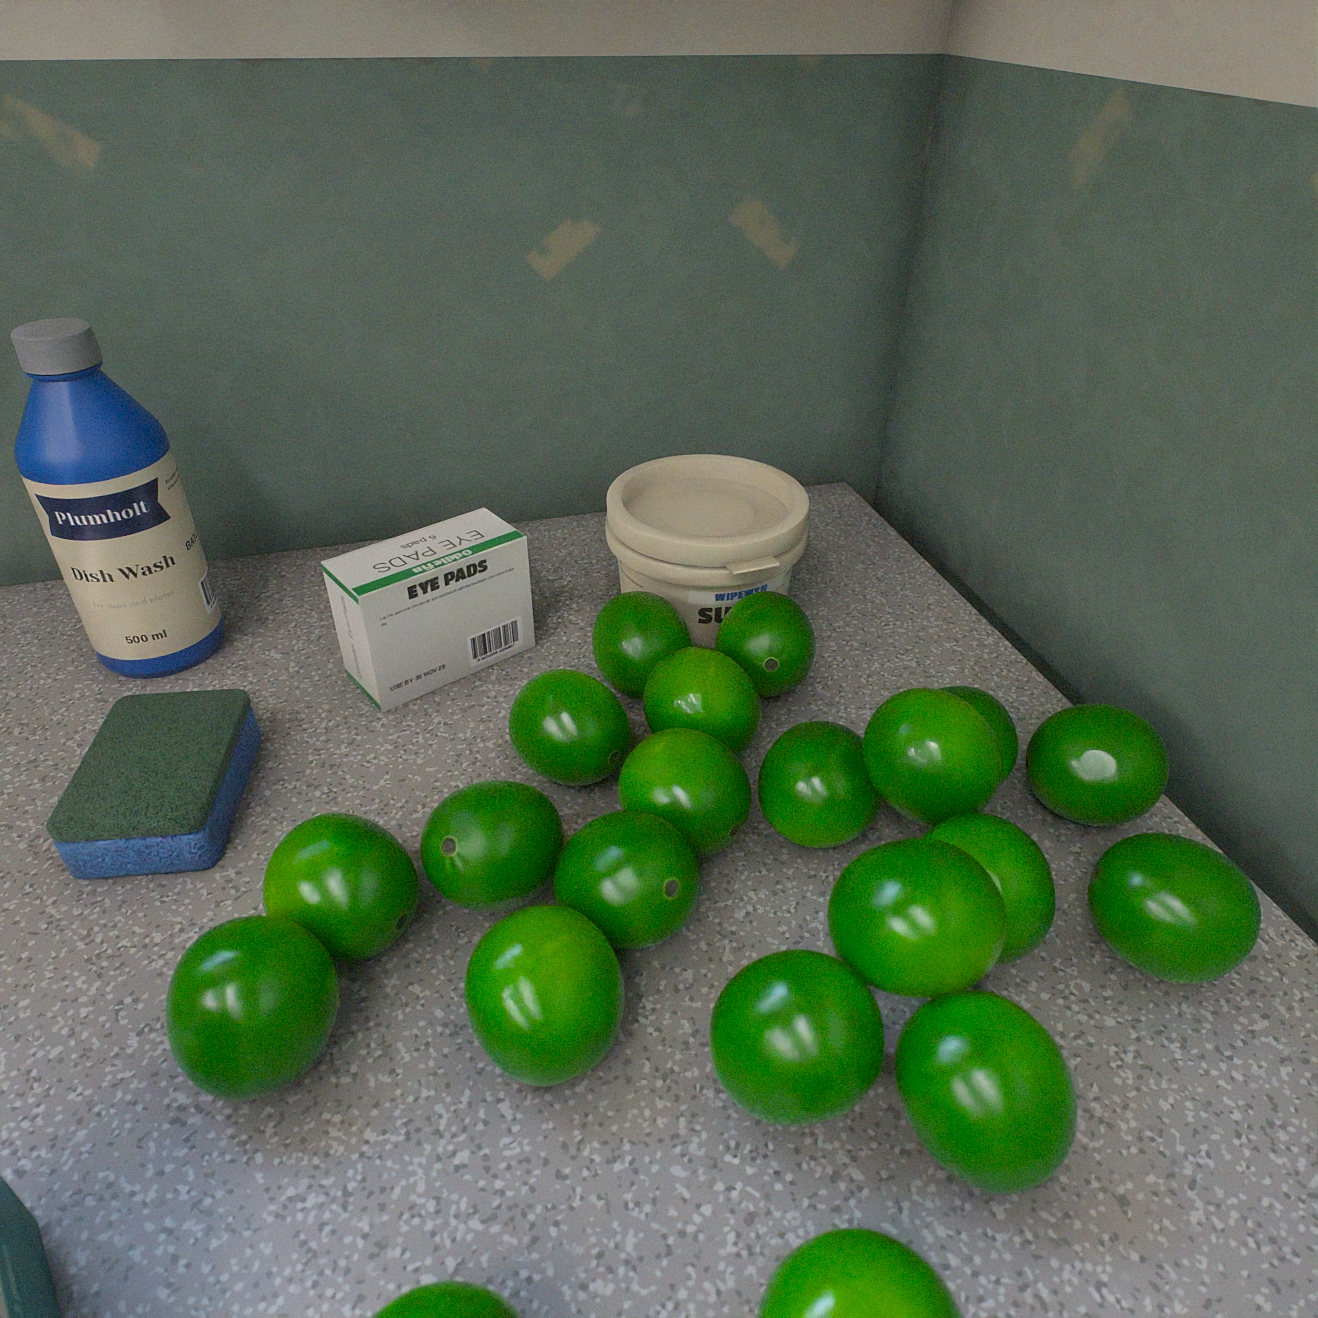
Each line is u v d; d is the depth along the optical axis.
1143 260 0.471
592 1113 0.338
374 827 0.381
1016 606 0.617
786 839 0.446
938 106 0.613
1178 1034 0.367
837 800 0.408
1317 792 0.424
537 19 0.527
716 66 0.566
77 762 0.482
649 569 0.526
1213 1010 0.375
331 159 0.536
